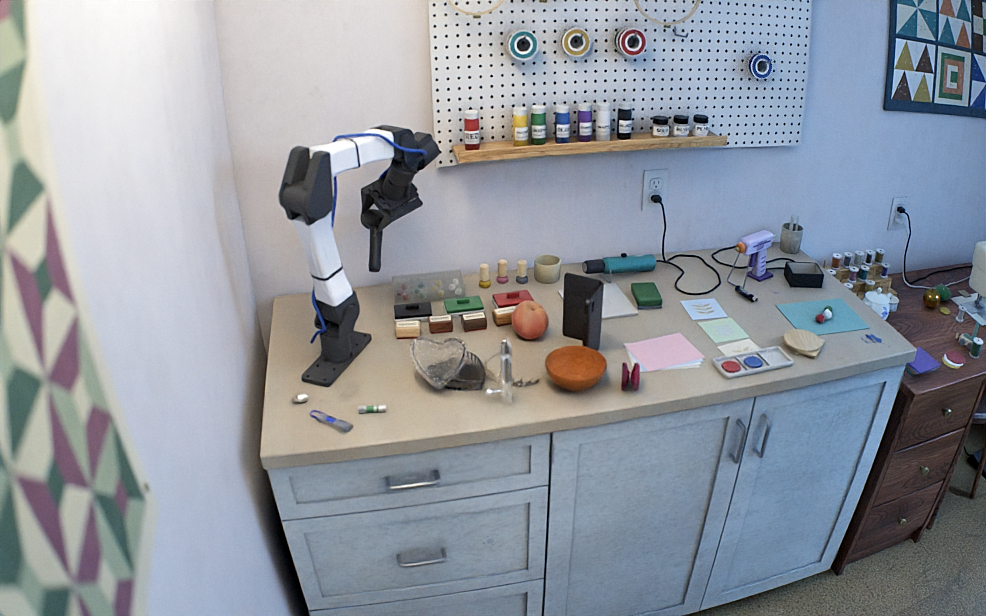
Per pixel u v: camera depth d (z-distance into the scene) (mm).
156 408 841
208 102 1378
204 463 1048
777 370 1477
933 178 2079
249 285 1750
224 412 1259
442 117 1667
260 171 1675
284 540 1719
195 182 1216
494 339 1618
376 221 1672
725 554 1738
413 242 1841
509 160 1749
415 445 1336
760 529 1733
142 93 887
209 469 1073
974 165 2094
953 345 1800
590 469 1495
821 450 1639
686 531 1664
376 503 1419
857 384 1549
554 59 1651
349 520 1428
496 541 1545
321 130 1661
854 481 1728
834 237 2099
